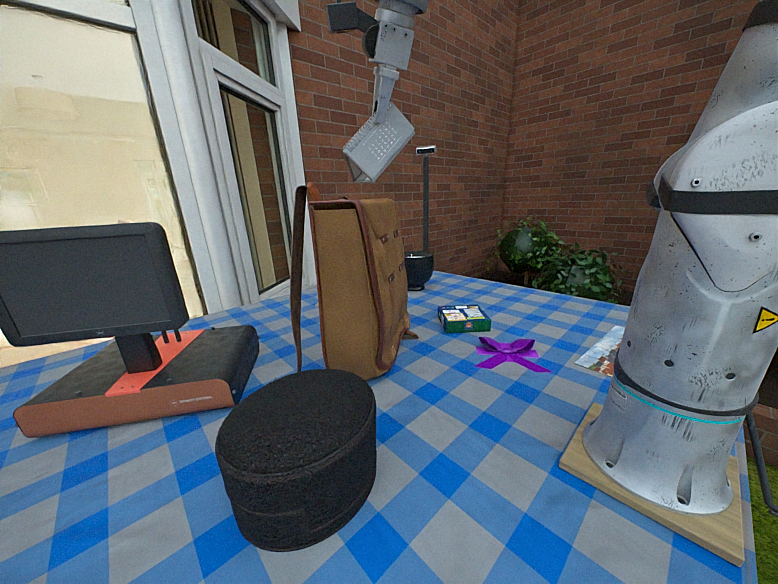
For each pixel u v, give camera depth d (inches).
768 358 11.12
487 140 123.37
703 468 12.80
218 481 16.33
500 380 24.20
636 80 98.45
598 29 102.13
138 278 17.71
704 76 87.30
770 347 10.89
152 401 20.19
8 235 15.57
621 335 30.50
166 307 18.59
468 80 107.14
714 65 85.34
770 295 10.15
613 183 110.15
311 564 12.37
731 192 9.45
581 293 77.90
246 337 27.38
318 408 13.82
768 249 9.45
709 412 11.95
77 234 16.24
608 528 13.18
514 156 134.10
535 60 118.50
